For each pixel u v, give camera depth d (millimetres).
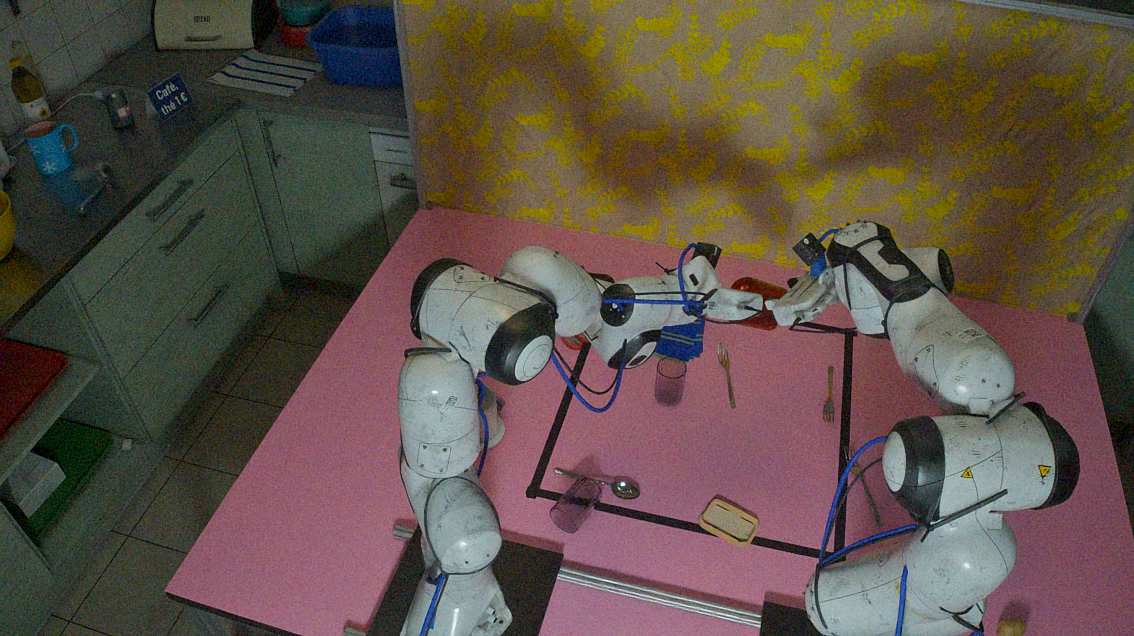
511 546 1602
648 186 2213
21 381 2237
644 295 1344
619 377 1353
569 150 2206
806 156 2027
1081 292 2051
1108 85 1704
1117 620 1487
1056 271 2034
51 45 2573
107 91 2435
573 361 2001
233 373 2985
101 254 2191
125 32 2886
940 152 1921
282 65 2769
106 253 2209
